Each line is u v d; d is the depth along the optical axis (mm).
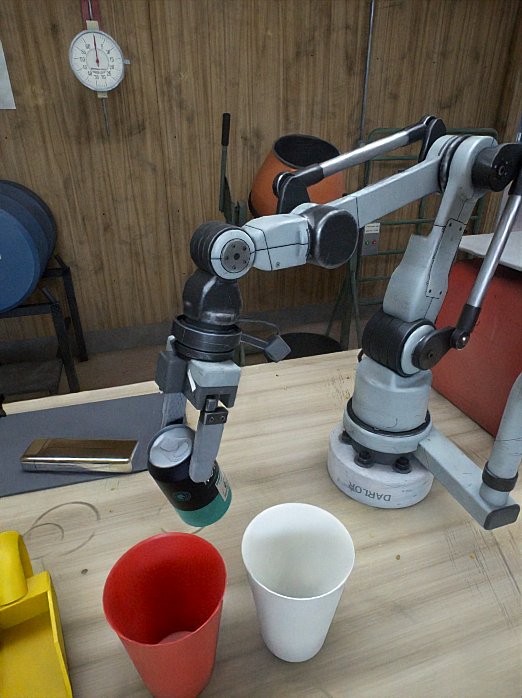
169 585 397
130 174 2380
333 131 2606
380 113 2643
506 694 372
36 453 607
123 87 2197
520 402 389
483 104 2816
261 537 404
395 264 3149
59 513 550
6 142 2150
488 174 425
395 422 523
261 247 345
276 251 355
